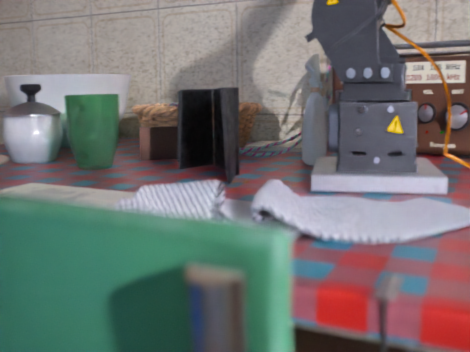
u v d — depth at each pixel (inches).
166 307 8.14
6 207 9.69
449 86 31.61
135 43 47.52
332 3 23.05
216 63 44.08
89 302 8.91
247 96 43.14
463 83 31.18
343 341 14.27
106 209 8.73
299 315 12.33
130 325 8.53
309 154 29.97
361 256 14.24
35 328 9.64
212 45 44.06
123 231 8.38
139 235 8.24
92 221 8.70
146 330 8.38
